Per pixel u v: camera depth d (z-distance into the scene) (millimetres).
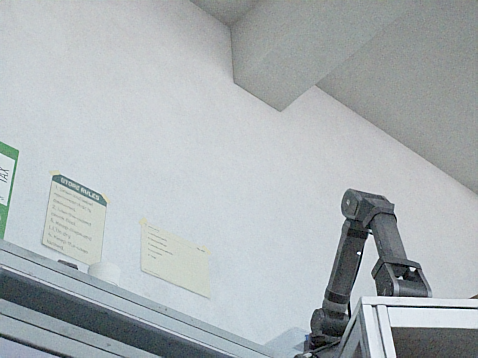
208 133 3271
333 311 1734
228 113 3460
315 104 4083
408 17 3881
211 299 2742
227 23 3865
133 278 2540
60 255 2383
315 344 1752
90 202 2588
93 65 2985
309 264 3269
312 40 3454
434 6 3837
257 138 3515
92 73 2955
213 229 2956
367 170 4090
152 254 2655
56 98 2744
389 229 1582
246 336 2764
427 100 4316
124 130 2906
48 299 2060
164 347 2275
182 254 2761
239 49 3716
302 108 3961
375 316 1236
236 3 3777
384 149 4369
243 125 3492
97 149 2750
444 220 4414
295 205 3436
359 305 1251
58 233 2419
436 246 4171
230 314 2768
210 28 3751
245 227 3100
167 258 2696
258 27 3663
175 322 2152
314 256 3326
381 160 4268
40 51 2819
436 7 3842
